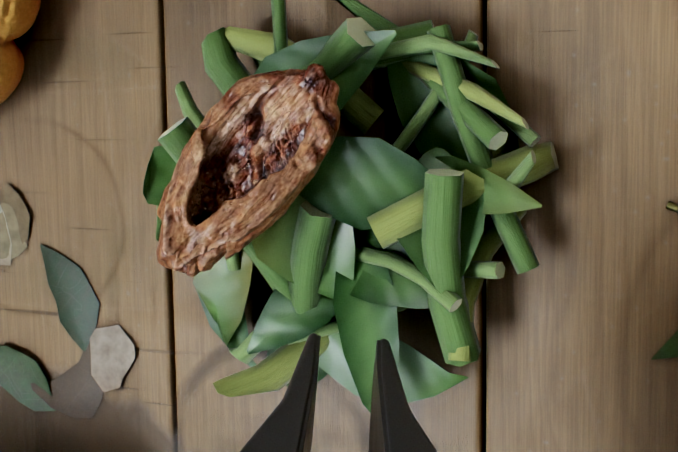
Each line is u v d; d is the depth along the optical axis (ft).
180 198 1.082
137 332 1.403
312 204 1.144
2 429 1.519
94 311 1.423
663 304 1.120
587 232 1.144
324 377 1.296
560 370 1.174
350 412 1.287
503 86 1.164
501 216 1.109
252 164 1.103
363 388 1.159
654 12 1.090
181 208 1.082
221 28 1.213
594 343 1.155
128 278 1.399
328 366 1.234
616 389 1.150
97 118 1.390
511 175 1.079
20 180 1.454
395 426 0.786
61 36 1.399
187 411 1.384
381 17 1.210
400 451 0.763
